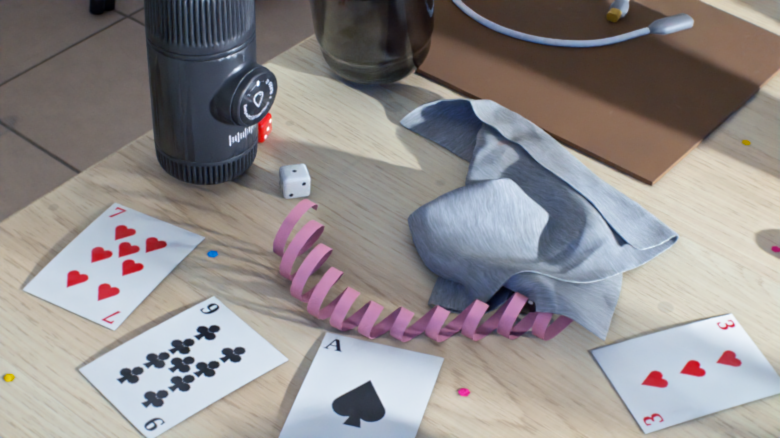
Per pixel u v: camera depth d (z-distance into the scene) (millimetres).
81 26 2249
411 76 907
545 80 903
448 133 857
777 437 678
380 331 726
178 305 734
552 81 903
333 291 748
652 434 678
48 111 2063
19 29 2238
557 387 700
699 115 882
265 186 814
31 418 667
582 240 769
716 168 846
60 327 717
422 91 894
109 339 712
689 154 856
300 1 2328
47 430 662
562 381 704
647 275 768
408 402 687
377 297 746
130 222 782
